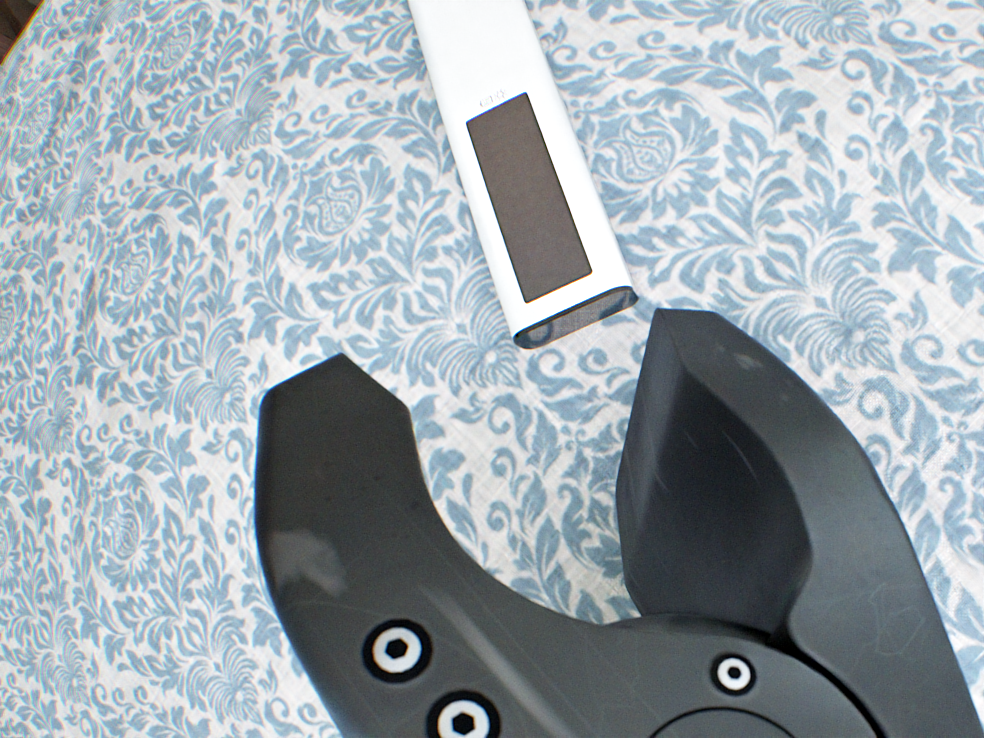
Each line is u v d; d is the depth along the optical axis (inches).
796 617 3.77
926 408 8.49
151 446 9.76
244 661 9.90
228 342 9.42
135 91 9.22
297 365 9.32
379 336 9.13
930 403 8.48
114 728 10.44
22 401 10.10
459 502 9.23
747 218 8.47
